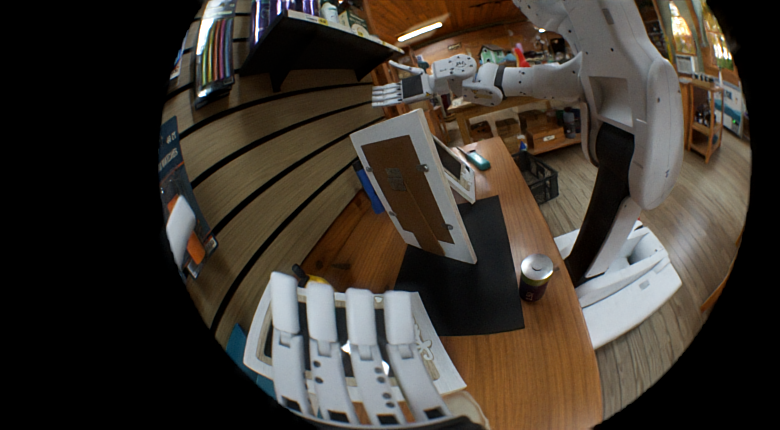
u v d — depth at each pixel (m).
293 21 0.139
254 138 0.191
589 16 0.176
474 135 2.719
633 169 0.200
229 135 0.133
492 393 0.075
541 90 0.387
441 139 3.265
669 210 0.671
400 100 0.479
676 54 1.391
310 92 0.349
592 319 0.310
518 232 0.284
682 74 1.440
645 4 1.446
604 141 0.293
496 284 0.208
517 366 0.100
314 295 0.051
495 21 5.055
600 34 0.178
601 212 0.319
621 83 0.204
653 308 0.187
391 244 0.347
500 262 0.239
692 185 0.612
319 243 0.311
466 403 0.067
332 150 0.410
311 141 0.342
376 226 0.422
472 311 0.180
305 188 0.301
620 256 0.486
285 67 0.225
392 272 0.276
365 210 0.513
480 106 1.802
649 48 0.131
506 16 4.865
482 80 0.441
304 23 0.162
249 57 0.129
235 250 0.106
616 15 0.134
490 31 5.223
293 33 0.166
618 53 0.163
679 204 0.627
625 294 0.310
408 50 2.719
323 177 0.361
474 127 2.868
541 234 0.262
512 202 0.361
